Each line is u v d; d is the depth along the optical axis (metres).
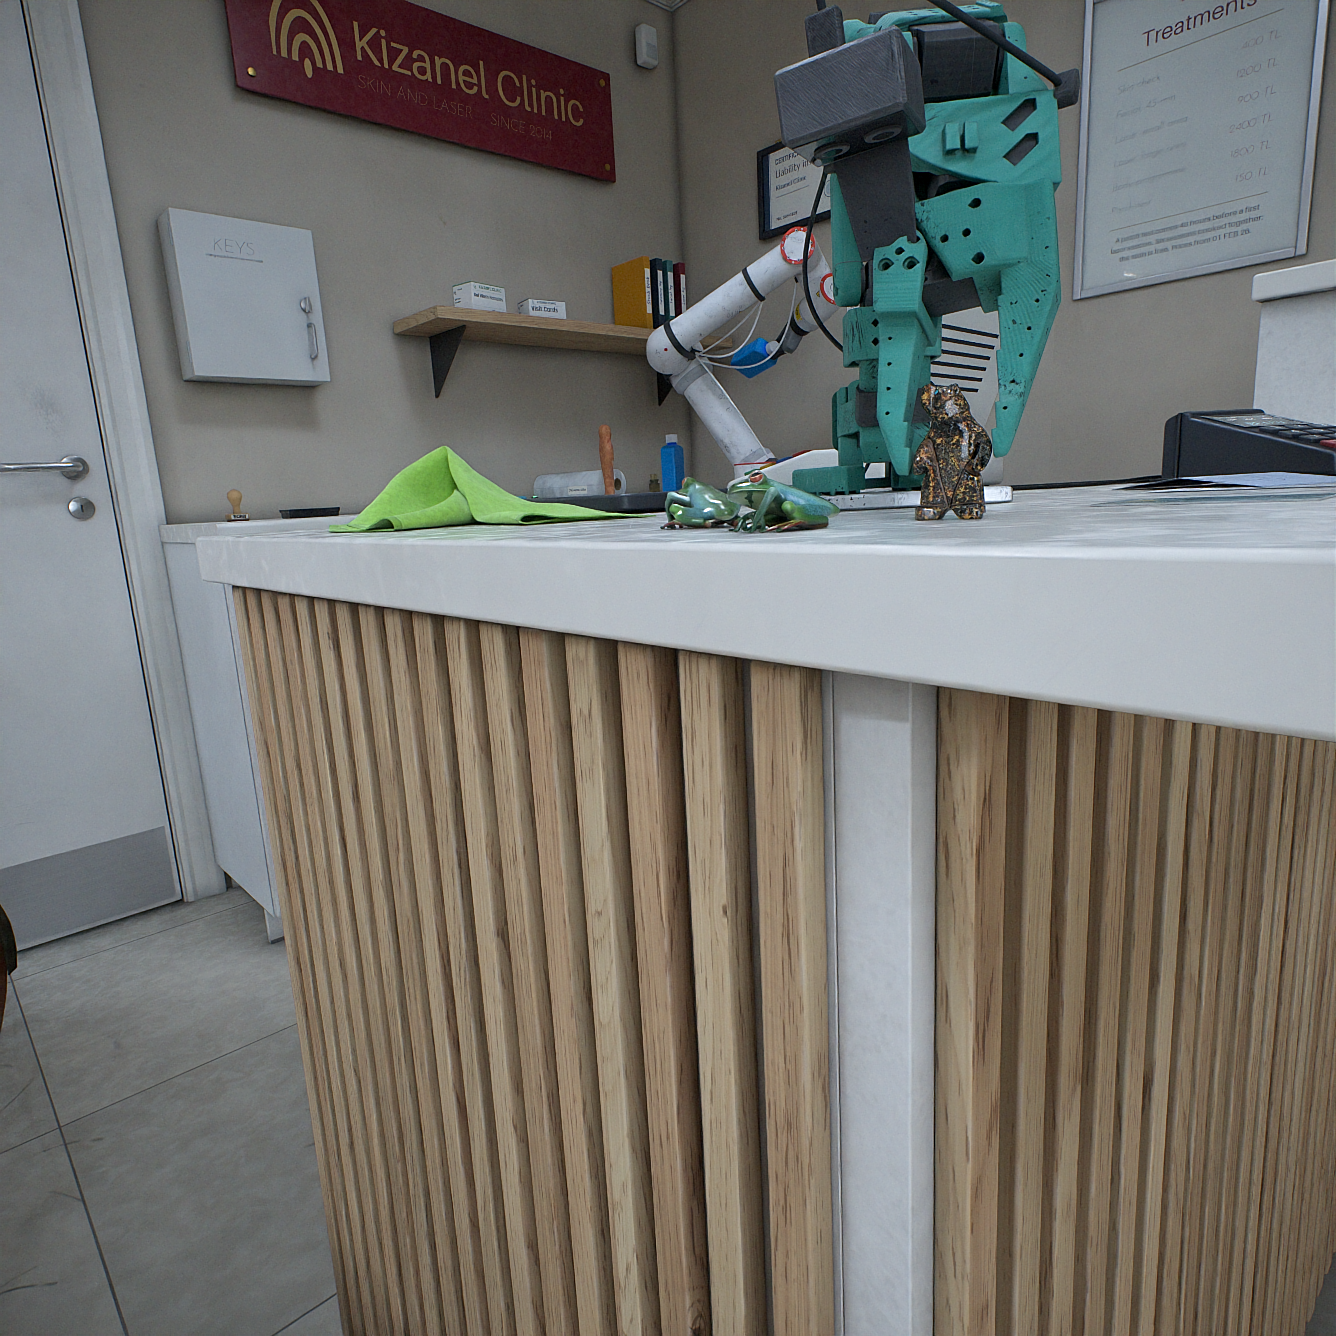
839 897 0.303
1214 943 0.475
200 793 2.089
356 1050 0.697
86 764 1.939
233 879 2.170
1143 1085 0.434
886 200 0.333
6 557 1.804
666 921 0.356
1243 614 0.176
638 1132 0.410
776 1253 0.338
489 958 0.480
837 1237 0.333
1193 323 1.887
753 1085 0.348
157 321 1.941
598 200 2.693
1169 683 0.189
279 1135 1.304
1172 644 0.187
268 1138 1.299
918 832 0.279
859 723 0.283
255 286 1.977
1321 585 0.166
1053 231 0.324
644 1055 0.383
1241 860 0.495
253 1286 1.054
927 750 0.277
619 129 2.717
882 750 0.278
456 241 2.394
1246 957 0.526
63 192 1.797
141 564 1.960
